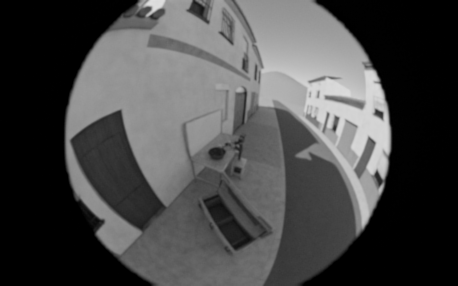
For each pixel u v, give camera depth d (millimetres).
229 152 2501
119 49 303
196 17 945
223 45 2228
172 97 1459
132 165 1060
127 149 973
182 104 1721
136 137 1020
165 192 1663
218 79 2616
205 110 2470
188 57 1414
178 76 1411
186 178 2301
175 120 1667
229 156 2355
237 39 2857
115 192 695
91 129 370
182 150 2015
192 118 2095
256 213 1066
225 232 1375
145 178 1313
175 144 1793
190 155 2147
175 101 1546
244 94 6000
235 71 3550
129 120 870
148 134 1207
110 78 417
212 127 2896
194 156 2268
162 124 1420
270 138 5228
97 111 390
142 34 444
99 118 439
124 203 811
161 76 1117
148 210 1296
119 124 799
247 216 1342
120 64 454
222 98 3386
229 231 1397
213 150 2315
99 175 471
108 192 565
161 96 1254
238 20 2304
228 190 1783
